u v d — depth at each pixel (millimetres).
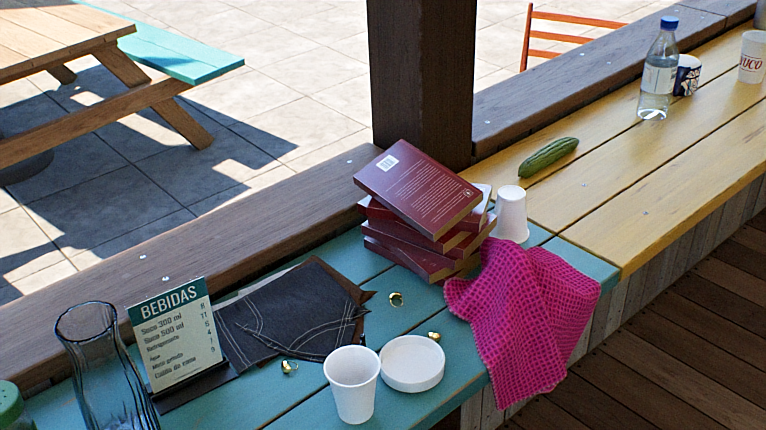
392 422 933
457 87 1322
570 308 1097
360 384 877
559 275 1153
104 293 1083
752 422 2082
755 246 2744
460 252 1107
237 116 3776
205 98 3963
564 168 1426
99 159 3452
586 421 2104
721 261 2678
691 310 2470
